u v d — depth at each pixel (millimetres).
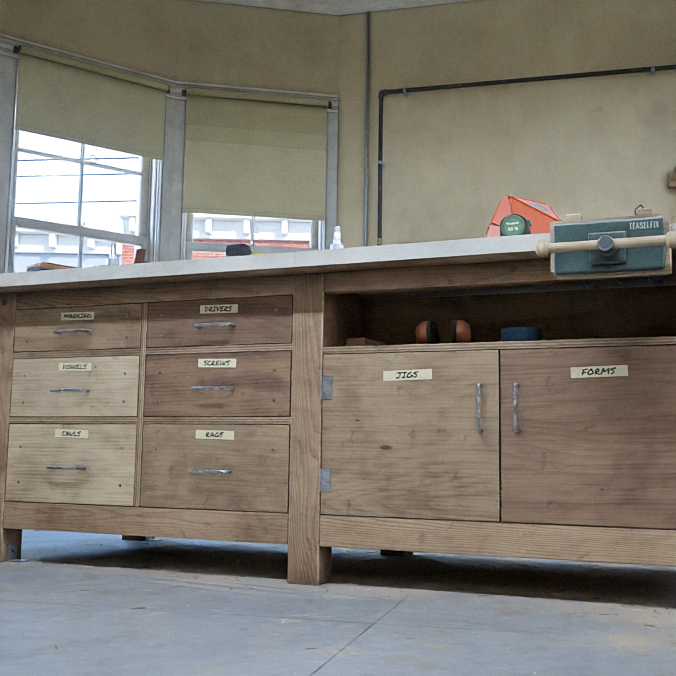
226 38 5624
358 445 2320
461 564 2800
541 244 1927
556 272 1968
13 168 4930
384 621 1849
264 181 5521
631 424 2081
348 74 5716
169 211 5409
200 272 2450
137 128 5312
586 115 5306
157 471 2532
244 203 5482
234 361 2482
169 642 1620
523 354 2192
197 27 5598
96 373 2647
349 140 5660
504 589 2301
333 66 5733
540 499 2136
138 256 5327
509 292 2678
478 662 1500
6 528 2704
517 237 2138
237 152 5511
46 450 2681
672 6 5258
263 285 2477
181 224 5416
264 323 2462
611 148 5247
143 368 2589
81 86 5131
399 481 2269
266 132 5561
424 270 2310
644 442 2066
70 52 5126
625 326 2498
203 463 2481
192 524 2471
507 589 2302
